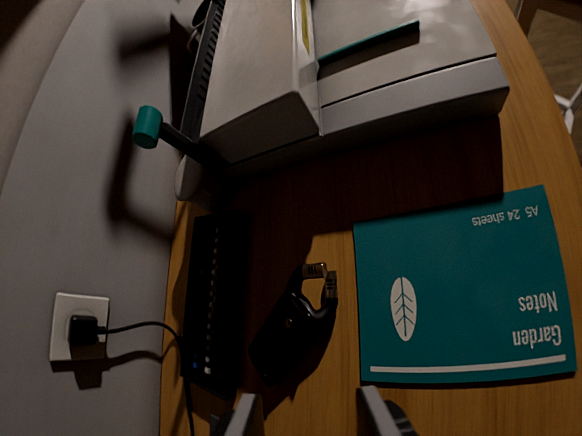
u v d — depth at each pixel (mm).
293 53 214
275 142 269
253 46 255
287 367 242
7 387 179
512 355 141
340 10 288
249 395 74
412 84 209
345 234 259
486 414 142
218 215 356
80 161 304
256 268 317
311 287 267
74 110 296
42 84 251
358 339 224
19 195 225
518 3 483
